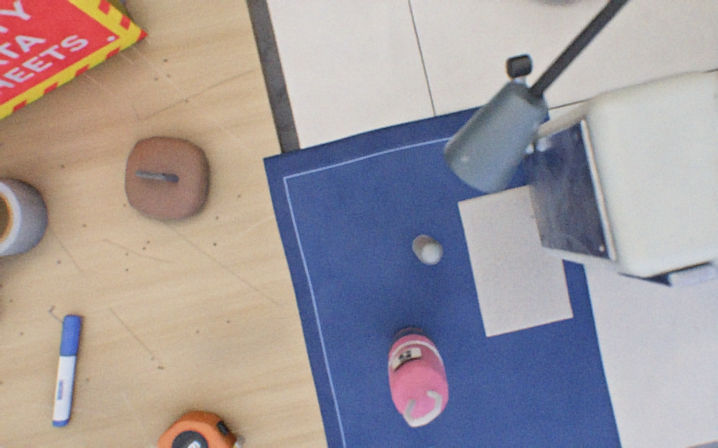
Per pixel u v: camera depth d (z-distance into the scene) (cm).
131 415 63.5
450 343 62.9
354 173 62.8
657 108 33.2
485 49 62.6
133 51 63.1
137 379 63.4
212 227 63.2
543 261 62.2
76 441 63.6
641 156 33.2
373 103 62.8
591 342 62.7
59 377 61.9
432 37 62.6
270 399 63.3
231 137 63.0
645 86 33.7
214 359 63.3
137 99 63.1
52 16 50.8
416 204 62.7
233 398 63.3
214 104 63.0
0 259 63.5
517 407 62.9
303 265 63.0
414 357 48.7
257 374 63.3
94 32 56.6
